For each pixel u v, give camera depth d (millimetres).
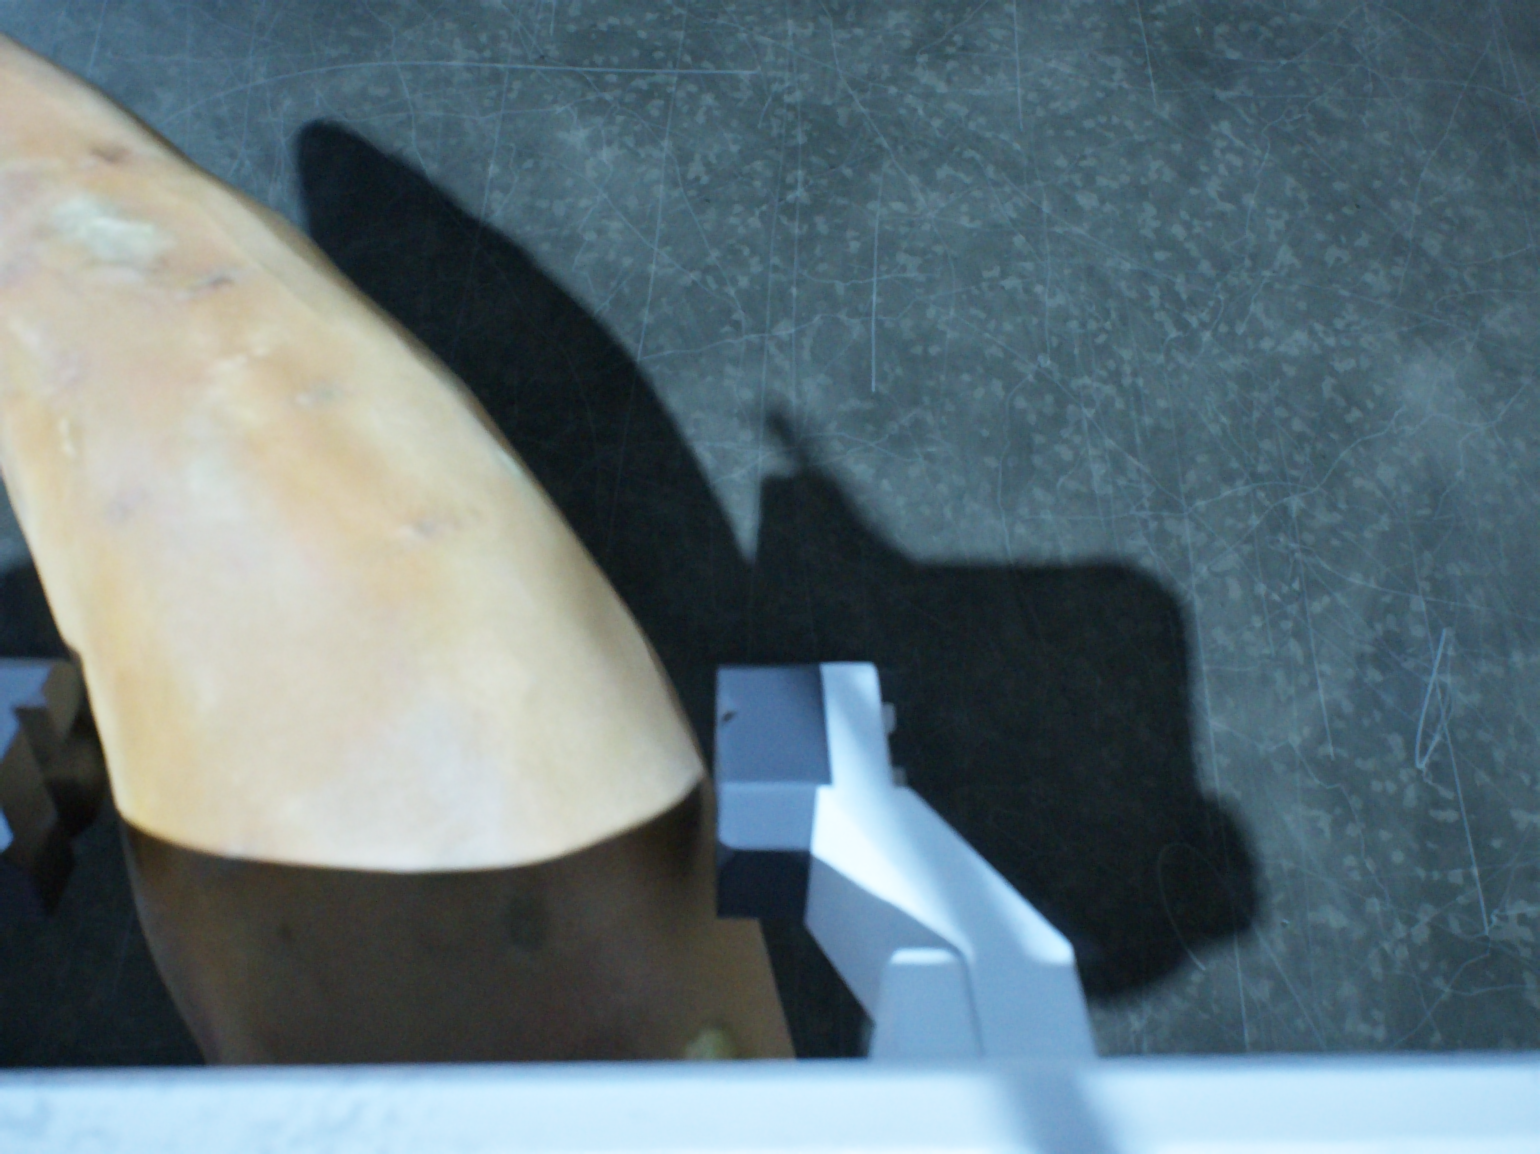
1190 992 229
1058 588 256
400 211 274
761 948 136
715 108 293
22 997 208
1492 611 265
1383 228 301
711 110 293
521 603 123
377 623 117
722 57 299
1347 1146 80
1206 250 293
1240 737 248
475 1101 80
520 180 280
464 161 280
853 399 268
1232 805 243
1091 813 239
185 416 121
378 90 285
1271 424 277
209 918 113
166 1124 77
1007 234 289
